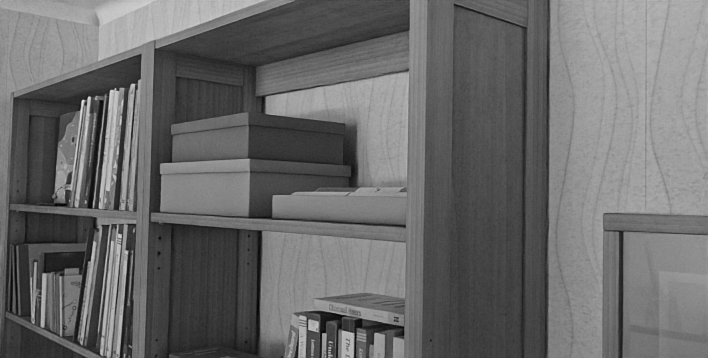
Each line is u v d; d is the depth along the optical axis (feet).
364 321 3.102
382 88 4.310
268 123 3.951
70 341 5.654
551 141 3.384
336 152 4.294
